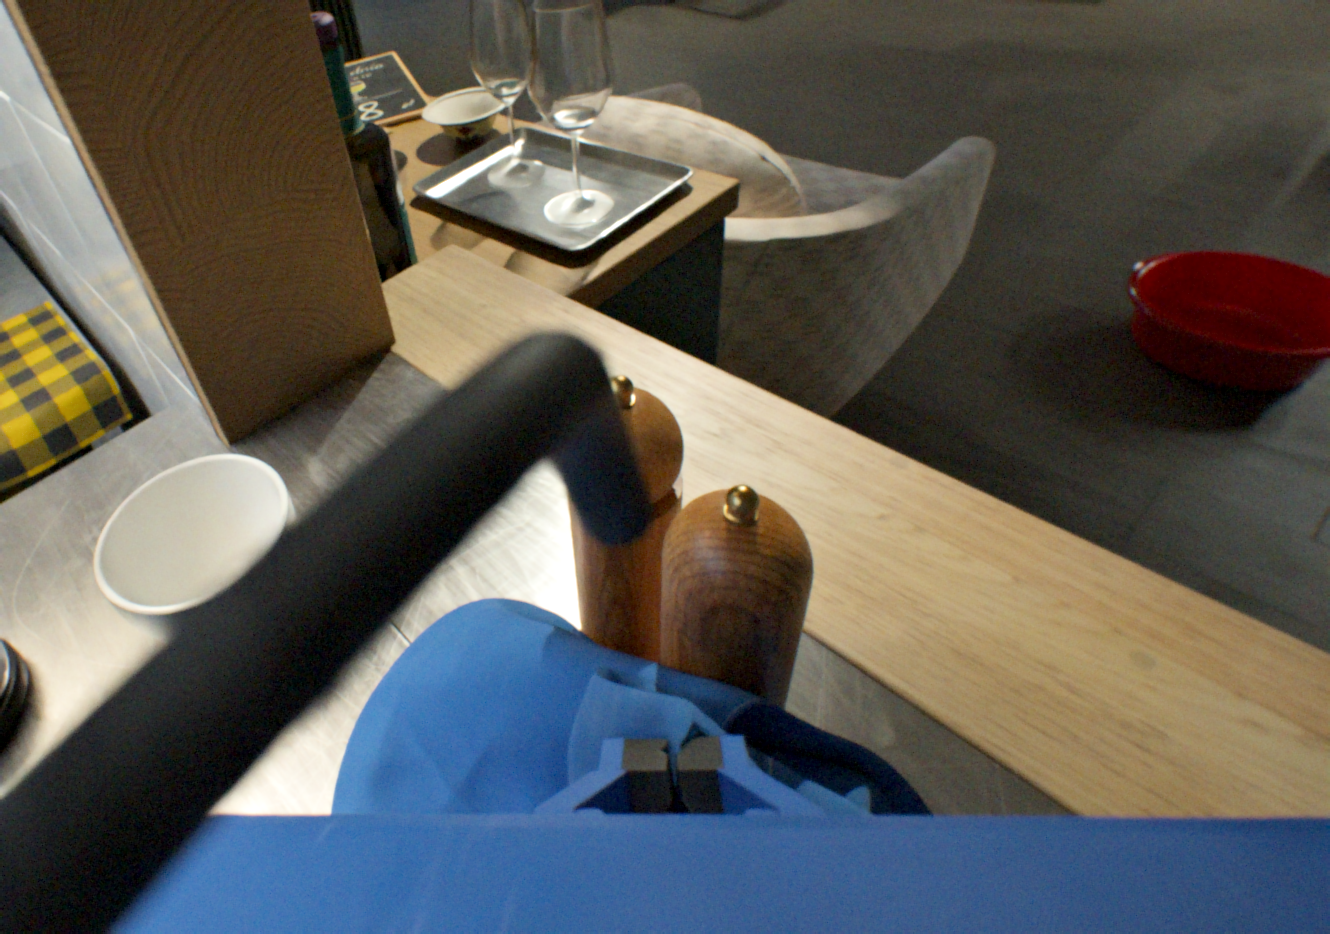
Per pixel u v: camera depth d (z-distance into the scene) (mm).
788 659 238
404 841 134
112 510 486
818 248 1219
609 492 52
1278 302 1737
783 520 221
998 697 309
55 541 474
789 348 1336
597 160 1005
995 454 1626
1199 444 1556
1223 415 1599
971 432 1682
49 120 457
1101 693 303
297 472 482
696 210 874
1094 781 281
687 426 452
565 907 111
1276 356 1525
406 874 125
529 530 415
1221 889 95
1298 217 2026
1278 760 276
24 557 468
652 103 1398
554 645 272
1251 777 274
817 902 104
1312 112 2386
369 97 1307
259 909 122
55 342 940
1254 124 2393
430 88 3996
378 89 1326
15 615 434
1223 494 1464
